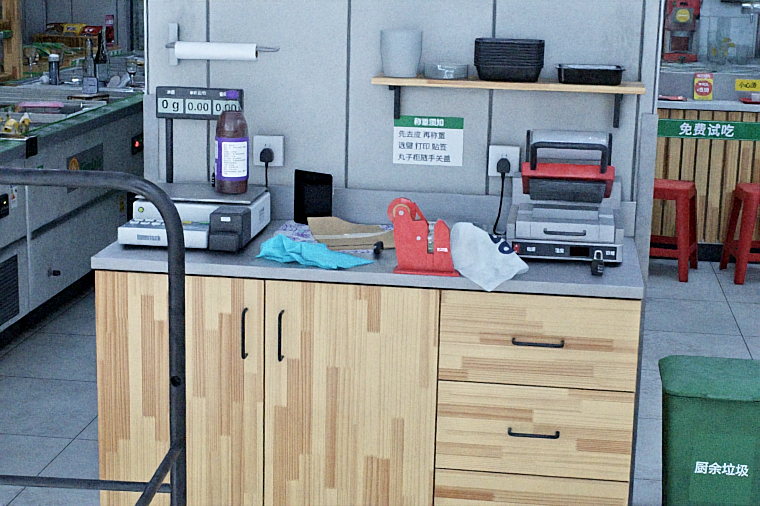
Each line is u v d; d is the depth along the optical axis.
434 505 3.604
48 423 4.827
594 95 3.928
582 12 3.884
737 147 7.386
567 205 3.846
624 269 3.575
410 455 3.583
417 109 4.004
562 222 3.609
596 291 3.412
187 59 4.062
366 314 3.518
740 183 7.241
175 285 2.352
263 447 3.639
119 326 3.614
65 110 6.892
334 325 3.535
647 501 4.275
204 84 4.071
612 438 3.502
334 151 4.062
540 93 3.947
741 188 7.126
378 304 3.508
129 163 7.109
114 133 6.846
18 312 5.730
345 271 3.486
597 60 3.907
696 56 9.234
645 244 3.994
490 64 3.785
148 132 4.119
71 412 4.944
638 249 4.000
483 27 3.929
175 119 4.105
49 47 11.390
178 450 2.394
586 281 3.438
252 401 3.609
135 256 3.587
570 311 3.446
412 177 4.048
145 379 3.636
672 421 3.721
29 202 5.792
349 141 4.050
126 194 7.087
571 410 3.500
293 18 3.995
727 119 7.380
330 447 3.608
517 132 3.980
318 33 3.995
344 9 3.970
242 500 3.672
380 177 4.061
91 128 6.459
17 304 5.702
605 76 3.757
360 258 3.611
